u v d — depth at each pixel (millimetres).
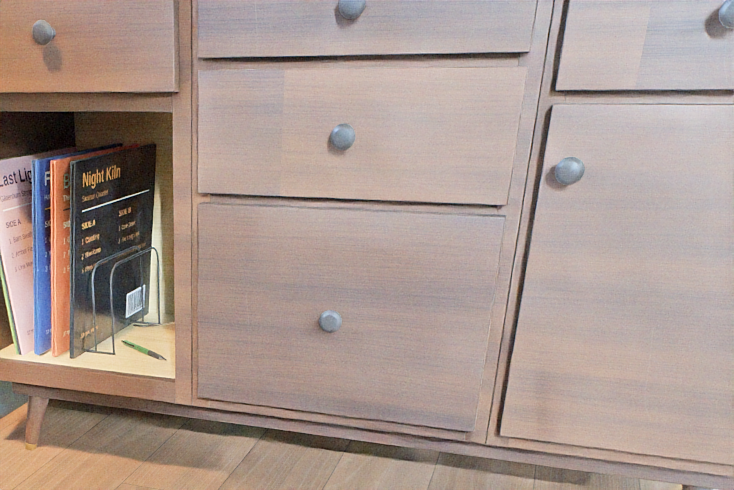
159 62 1178
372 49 1074
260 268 1240
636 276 1063
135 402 1485
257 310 1266
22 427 1728
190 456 1588
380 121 1103
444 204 1132
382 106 1095
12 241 1484
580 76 1003
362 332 1220
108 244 1514
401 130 1098
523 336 1141
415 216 1132
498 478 1485
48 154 1575
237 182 1203
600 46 985
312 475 1508
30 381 1496
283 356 1280
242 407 1361
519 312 1132
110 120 1645
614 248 1060
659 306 1066
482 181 1086
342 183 1151
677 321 1065
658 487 1445
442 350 1188
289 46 1108
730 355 1058
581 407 1148
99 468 1548
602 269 1074
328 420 1315
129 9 1166
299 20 1092
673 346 1078
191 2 1153
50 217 1448
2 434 1697
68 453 1609
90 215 1430
